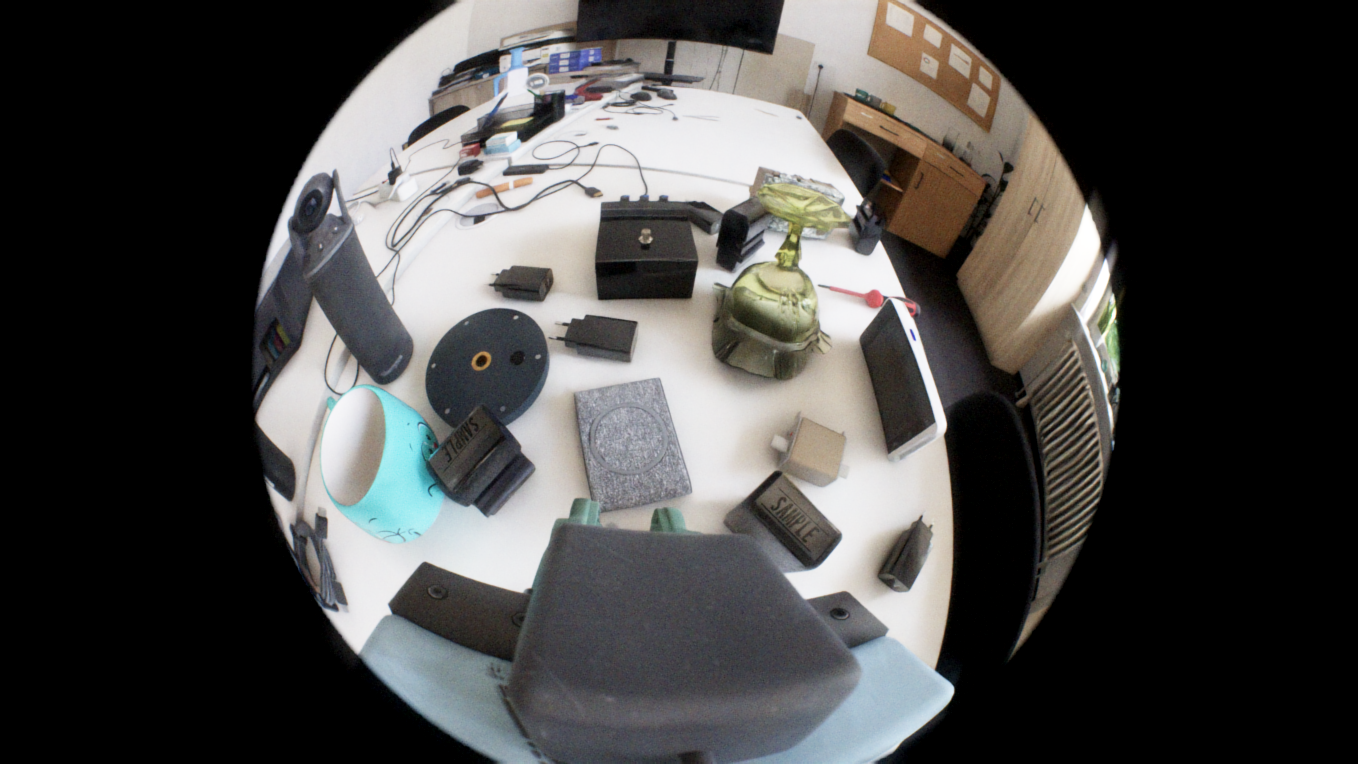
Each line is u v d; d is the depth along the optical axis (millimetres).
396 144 1250
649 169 586
